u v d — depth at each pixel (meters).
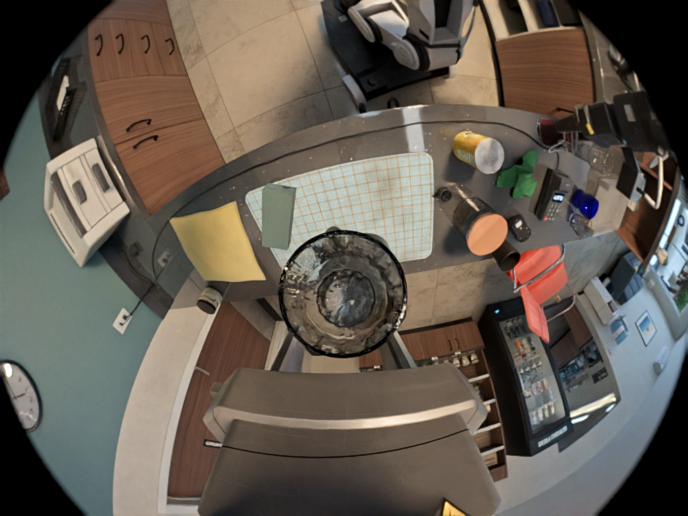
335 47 0.536
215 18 0.329
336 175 0.429
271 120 0.915
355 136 0.367
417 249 0.569
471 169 0.388
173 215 0.486
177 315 0.992
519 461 0.939
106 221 0.350
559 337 3.439
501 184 0.394
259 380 0.065
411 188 0.441
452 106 0.291
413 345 2.203
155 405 0.625
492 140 0.254
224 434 0.054
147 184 0.496
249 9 0.345
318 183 0.444
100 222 0.324
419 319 2.277
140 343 0.680
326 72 0.722
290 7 0.384
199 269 0.660
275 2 0.340
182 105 0.588
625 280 0.990
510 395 1.359
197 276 0.694
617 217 0.281
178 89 0.523
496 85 0.606
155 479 0.331
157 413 0.612
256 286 0.716
